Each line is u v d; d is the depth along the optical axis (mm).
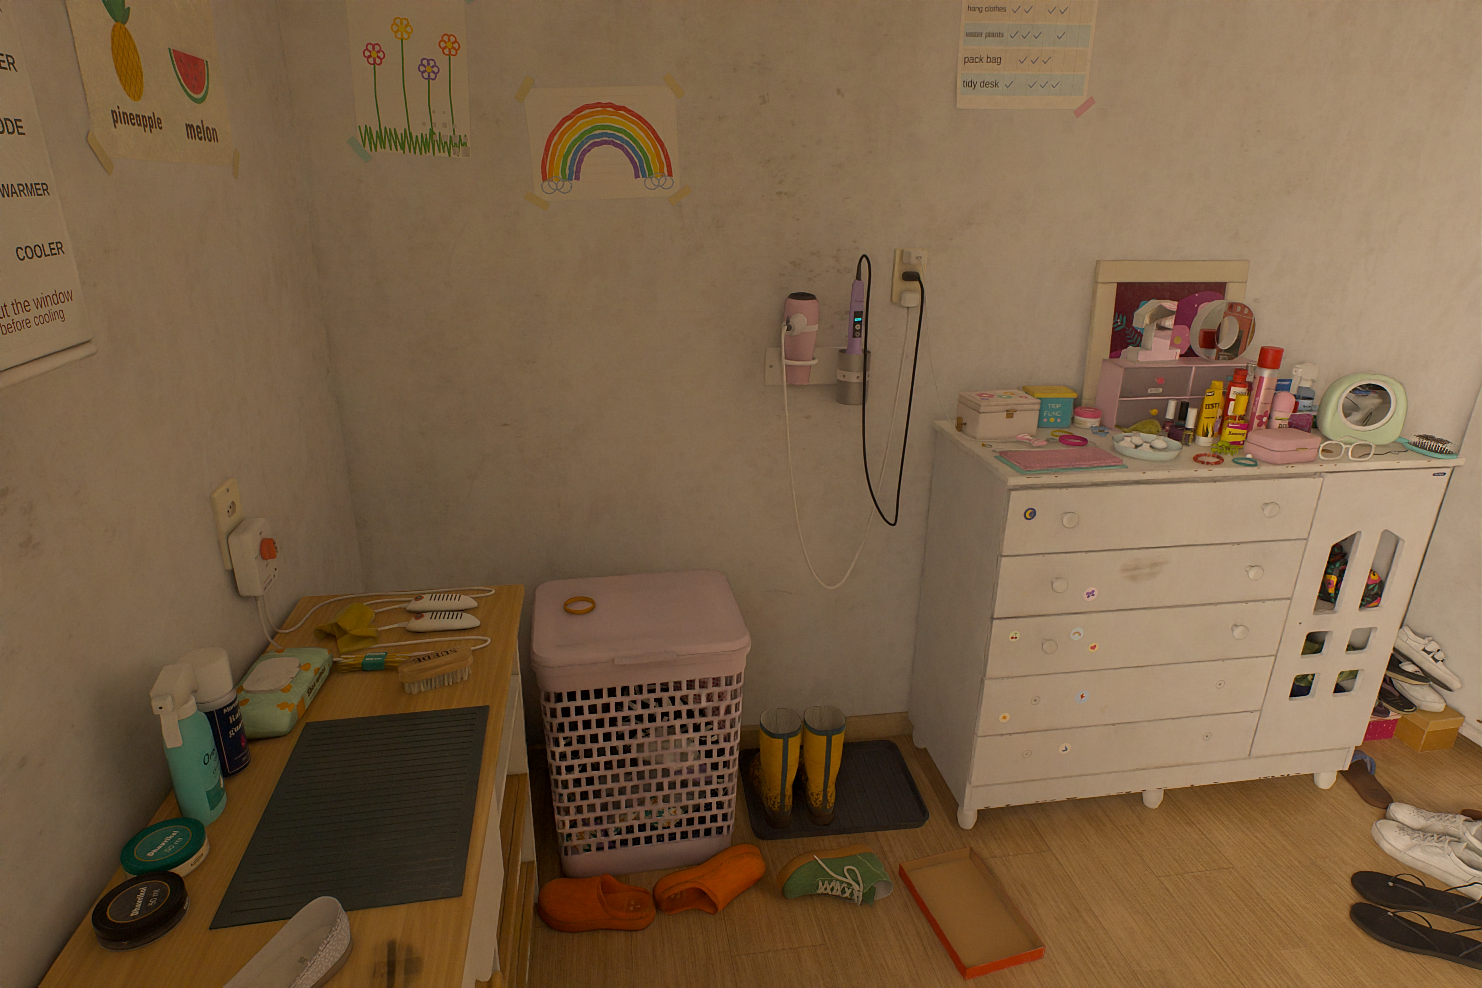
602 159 1719
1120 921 1772
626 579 1923
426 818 982
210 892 882
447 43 1608
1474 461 2273
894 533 2135
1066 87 1826
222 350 1263
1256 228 2012
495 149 1685
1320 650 2073
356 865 916
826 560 2129
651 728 1726
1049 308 1995
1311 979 1651
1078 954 1694
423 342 1789
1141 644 1865
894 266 1891
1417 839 1929
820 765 1939
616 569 2042
